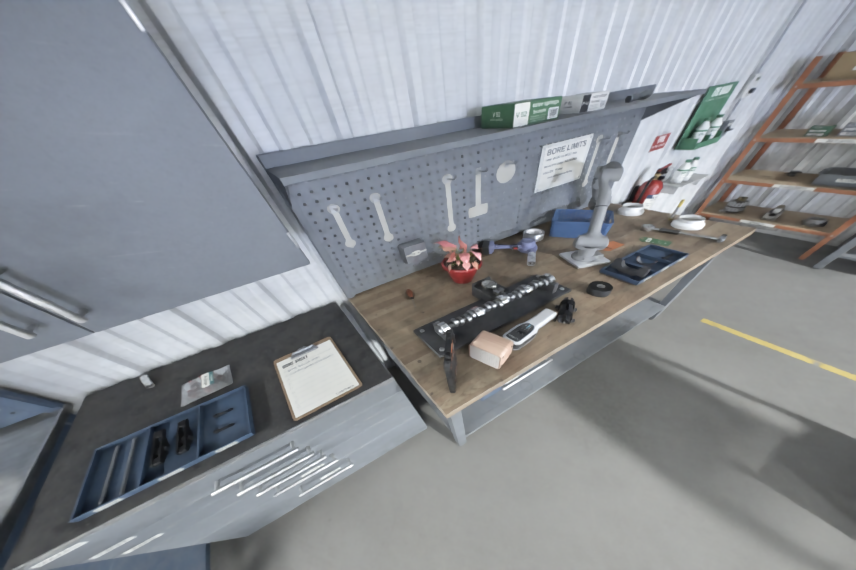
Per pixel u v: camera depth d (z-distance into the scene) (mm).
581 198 1534
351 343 933
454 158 1005
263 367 890
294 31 593
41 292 448
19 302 443
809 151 2125
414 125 851
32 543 561
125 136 382
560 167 1259
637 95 997
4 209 371
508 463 1251
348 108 737
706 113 1635
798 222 2190
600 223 1077
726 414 1312
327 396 763
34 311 460
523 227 1439
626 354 1658
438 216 1091
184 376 899
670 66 1245
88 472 652
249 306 985
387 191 907
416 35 706
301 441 774
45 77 321
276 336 1011
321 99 695
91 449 721
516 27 813
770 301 1870
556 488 1152
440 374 784
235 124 632
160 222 465
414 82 759
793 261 2191
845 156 2015
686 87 1408
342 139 766
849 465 1100
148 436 712
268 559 1075
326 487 1177
